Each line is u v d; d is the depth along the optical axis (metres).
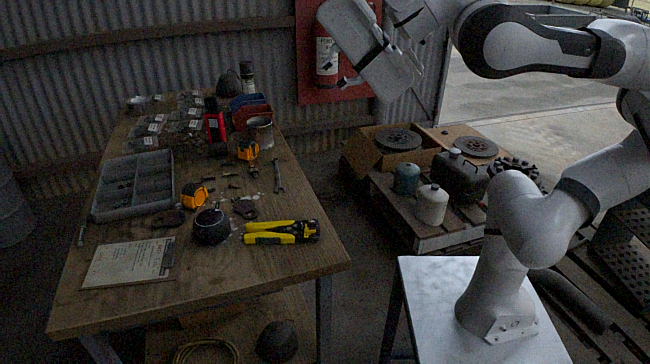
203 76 2.454
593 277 1.754
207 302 0.785
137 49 2.216
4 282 1.792
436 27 0.530
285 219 1.006
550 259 0.602
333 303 1.785
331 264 0.864
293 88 2.743
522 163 2.252
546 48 0.444
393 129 2.564
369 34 0.555
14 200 2.001
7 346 1.465
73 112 2.267
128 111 1.625
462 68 5.545
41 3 1.855
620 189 0.593
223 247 0.907
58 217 2.301
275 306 1.433
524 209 0.650
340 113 3.000
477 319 0.831
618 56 0.453
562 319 1.528
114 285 0.785
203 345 1.277
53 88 2.140
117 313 0.727
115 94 2.305
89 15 2.002
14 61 1.949
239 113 1.534
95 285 0.781
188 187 1.011
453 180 1.951
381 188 2.149
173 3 2.149
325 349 1.133
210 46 2.362
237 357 1.221
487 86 4.807
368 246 2.135
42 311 1.660
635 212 1.549
